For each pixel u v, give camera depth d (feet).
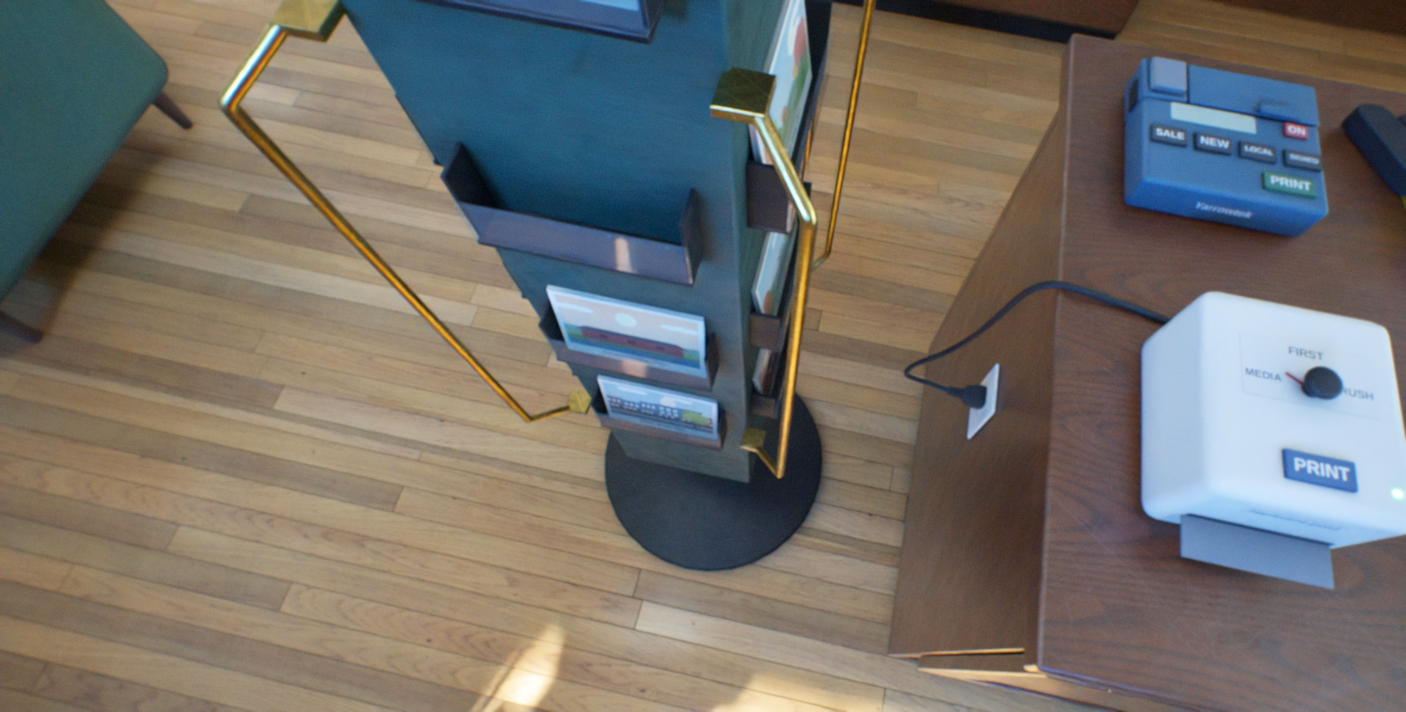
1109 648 1.798
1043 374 2.190
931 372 4.745
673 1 1.068
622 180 1.524
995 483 2.699
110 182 5.818
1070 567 1.876
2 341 5.225
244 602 4.560
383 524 4.788
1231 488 1.610
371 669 4.428
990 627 2.405
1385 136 2.376
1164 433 1.862
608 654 4.511
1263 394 1.692
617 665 4.485
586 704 4.390
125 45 5.244
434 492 4.888
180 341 5.273
